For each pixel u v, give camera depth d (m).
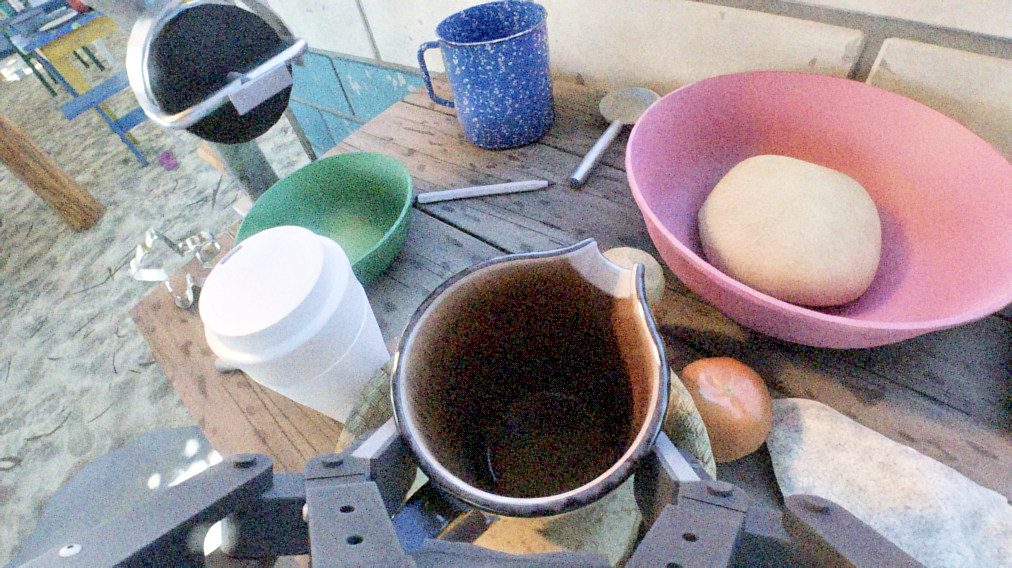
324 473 0.089
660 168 0.375
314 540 0.058
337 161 0.436
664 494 0.101
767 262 0.291
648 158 0.356
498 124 0.465
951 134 0.293
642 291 0.132
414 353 0.136
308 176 0.436
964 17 0.297
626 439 0.171
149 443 1.239
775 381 0.289
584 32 0.536
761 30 0.404
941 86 0.337
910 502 0.205
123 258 1.863
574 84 0.564
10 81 4.807
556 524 0.152
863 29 0.351
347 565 0.053
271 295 0.218
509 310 0.168
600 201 0.421
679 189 0.383
